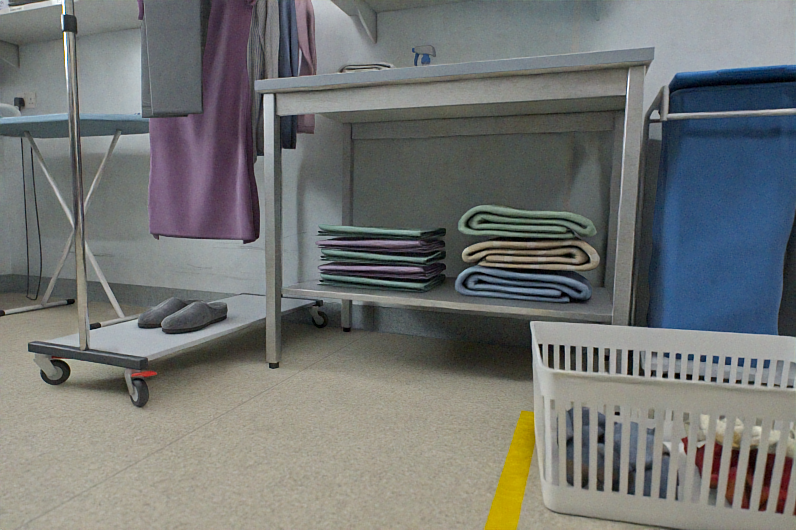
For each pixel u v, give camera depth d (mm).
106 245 2660
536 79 1269
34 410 1263
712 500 911
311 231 2225
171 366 1629
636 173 1203
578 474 848
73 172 1304
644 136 1690
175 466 1003
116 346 1408
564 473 853
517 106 1664
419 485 950
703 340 1121
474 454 1076
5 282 2910
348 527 821
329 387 1464
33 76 2731
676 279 1370
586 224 1418
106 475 965
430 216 2030
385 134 1991
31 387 1421
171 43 1568
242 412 1274
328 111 1477
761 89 1254
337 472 992
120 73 2519
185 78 1564
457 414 1286
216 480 955
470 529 821
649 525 841
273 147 1543
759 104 1265
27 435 1126
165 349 1388
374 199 2107
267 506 875
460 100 1340
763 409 769
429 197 2024
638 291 1790
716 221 1322
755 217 1289
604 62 1183
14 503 870
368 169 2104
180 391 1411
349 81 1410
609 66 1195
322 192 2189
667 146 1471
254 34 1725
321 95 1480
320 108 1485
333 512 861
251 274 2357
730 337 1109
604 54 1181
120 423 1197
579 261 1430
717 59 1644
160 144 1767
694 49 1663
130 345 1421
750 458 981
